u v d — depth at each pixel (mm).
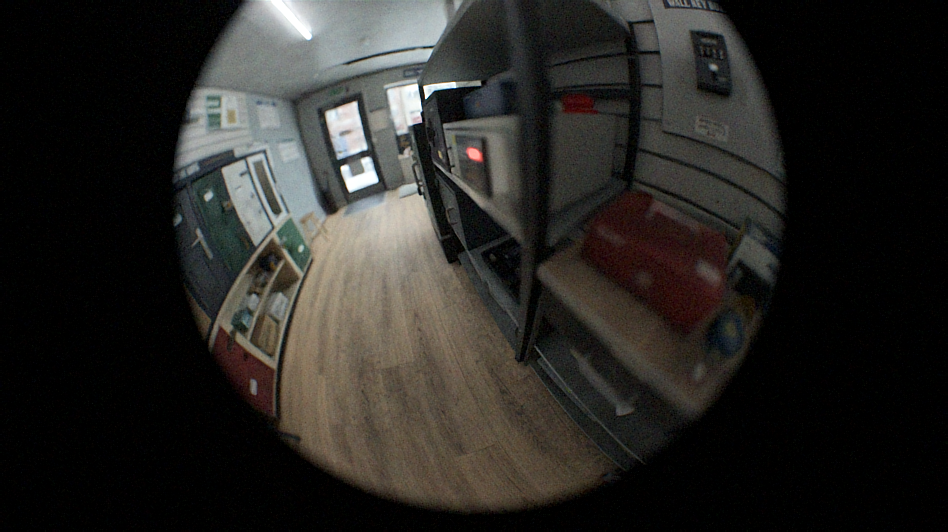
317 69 1399
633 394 107
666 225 191
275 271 891
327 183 2744
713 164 184
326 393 417
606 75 395
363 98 2598
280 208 1190
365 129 2856
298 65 1032
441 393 587
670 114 257
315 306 1035
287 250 1136
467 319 1009
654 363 93
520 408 483
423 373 690
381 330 933
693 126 207
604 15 192
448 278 1344
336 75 1896
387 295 1214
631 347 129
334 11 613
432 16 1278
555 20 264
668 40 156
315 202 2467
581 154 335
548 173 245
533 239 290
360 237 2015
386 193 3356
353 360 695
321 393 400
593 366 214
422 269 1458
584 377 337
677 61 169
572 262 287
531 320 457
